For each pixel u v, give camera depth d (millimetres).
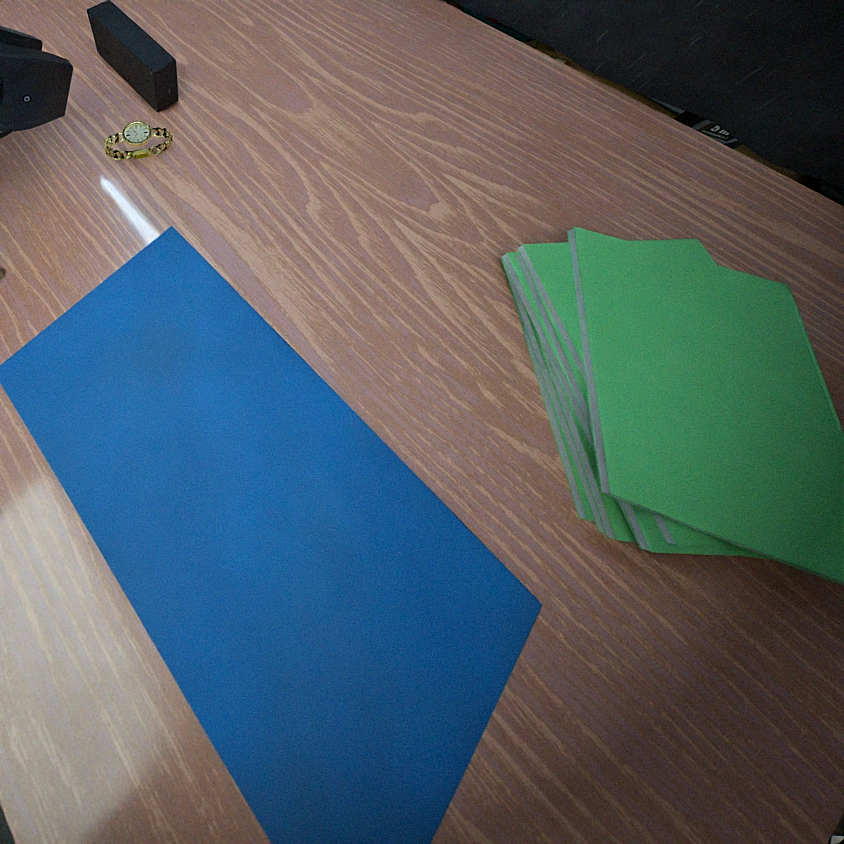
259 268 482
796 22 491
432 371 426
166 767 299
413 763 298
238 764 298
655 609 340
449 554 353
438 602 339
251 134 585
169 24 709
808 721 309
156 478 378
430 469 385
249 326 445
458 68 652
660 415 353
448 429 401
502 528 364
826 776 294
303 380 418
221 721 307
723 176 548
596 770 299
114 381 418
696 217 518
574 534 363
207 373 421
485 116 601
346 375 424
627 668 324
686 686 319
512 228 510
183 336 440
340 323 450
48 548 356
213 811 289
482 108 609
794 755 300
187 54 671
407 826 285
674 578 350
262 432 396
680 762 300
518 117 600
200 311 453
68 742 305
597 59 634
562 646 329
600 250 427
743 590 347
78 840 284
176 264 481
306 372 422
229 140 580
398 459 386
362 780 294
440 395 415
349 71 650
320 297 464
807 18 485
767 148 556
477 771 298
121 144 576
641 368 371
